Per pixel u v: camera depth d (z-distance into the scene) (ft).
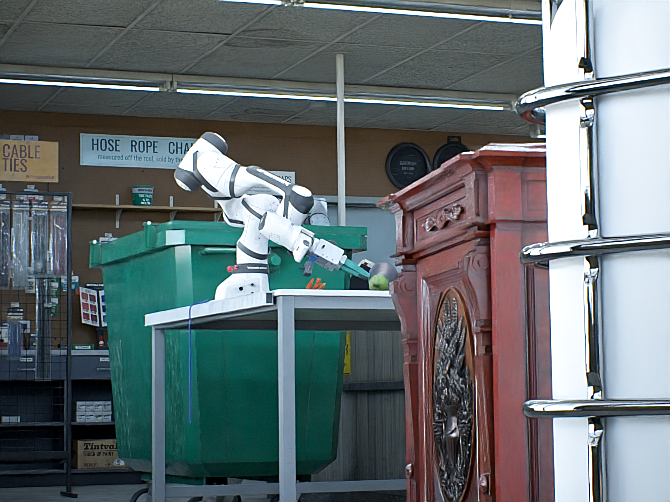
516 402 12.208
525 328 12.312
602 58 7.324
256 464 22.814
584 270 7.266
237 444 22.678
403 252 14.782
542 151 12.244
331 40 31.925
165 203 39.992
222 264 22.665
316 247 18.121
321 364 23.195
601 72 7.323
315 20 30.219
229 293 19.334
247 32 31.152
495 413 12.264
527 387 12.261
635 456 7.096
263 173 18.367
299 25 30.604
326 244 18.139
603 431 7.160
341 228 23.297
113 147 39.655
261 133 41.011
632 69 7.225
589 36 7.308
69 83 34.398
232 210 19.582
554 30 7.604
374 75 35.328
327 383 23.223
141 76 34.629
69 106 38.565
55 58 33.238
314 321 22.433
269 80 35.613
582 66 7.321
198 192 40.306
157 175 39.985
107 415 37.854
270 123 41.117
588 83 7.227
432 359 14.339
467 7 28.588
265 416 22.852
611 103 7.281
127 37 31.452
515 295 12.282
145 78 34.655
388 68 34.605
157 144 40.042
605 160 7.281
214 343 22.576
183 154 40.247
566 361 7.391
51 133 39.176
